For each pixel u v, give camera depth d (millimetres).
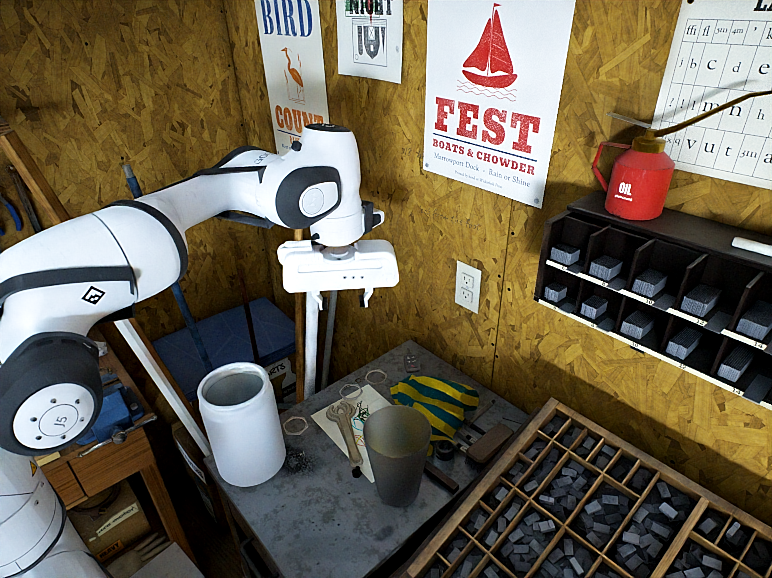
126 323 992
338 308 1674
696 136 689
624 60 723
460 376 1268
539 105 848
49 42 1273
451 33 928
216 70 1567
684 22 651
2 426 449
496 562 791
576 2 743
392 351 1361
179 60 1487
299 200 686
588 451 875
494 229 1028
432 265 1221
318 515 952
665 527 768
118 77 1402
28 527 548
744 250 635
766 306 620
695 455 873
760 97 621
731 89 640
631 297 695
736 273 636
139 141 1501
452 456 1023
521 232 979
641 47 700
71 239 508
